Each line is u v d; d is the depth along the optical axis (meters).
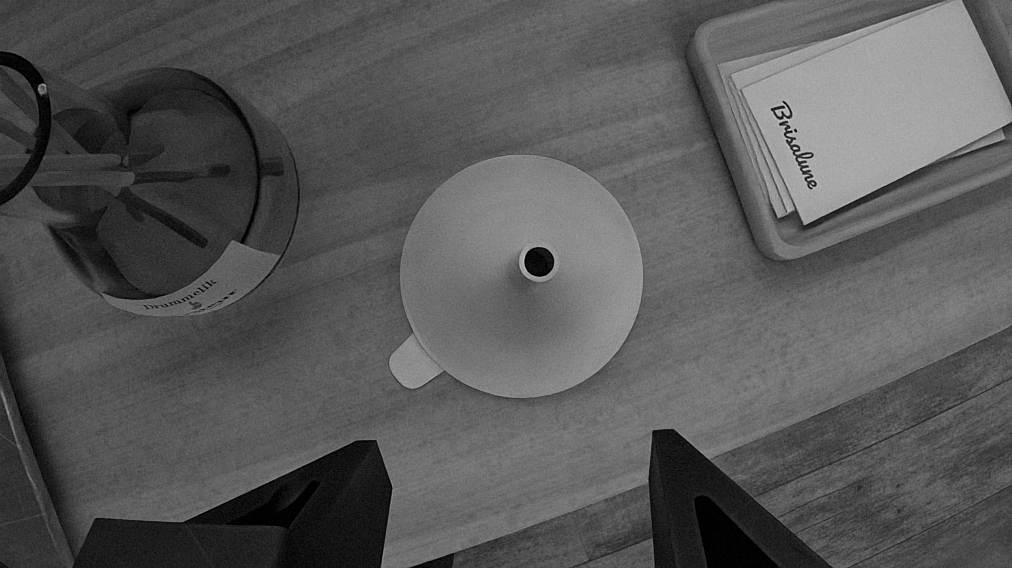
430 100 0.204
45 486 0.186
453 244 0.179
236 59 0.203
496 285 0.163
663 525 0.118
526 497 0.203
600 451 0.204
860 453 1.117
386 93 0.204
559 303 0.167
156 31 0.202
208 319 0.202
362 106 0.204
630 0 0.206
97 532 0.087
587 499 0.204
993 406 1.125
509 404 0.204
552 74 0.205
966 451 1.123
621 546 1.104
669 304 0.205
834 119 0.199
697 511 0.119
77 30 0.201
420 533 0.203
